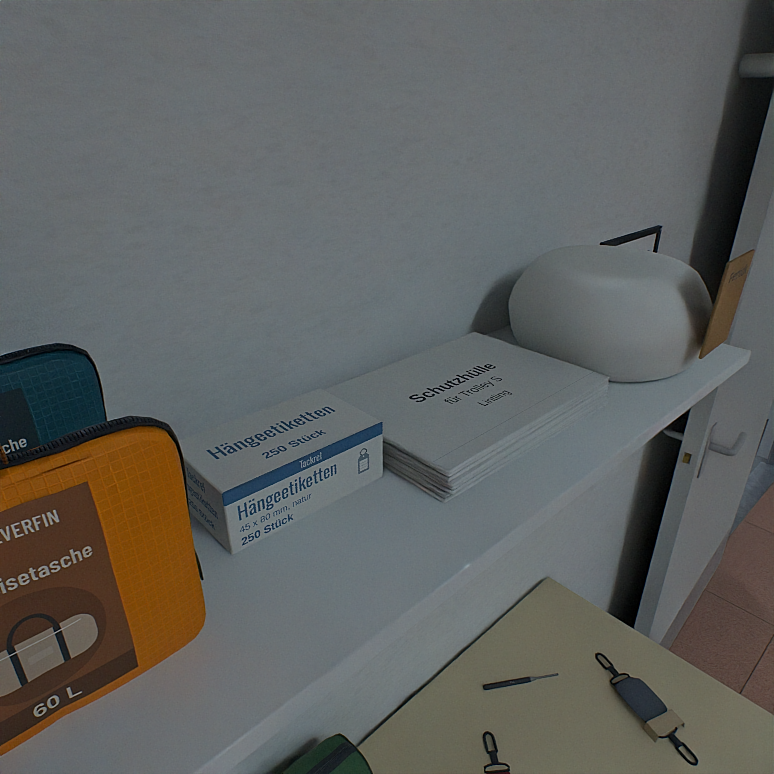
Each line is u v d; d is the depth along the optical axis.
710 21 1.061
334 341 0.685
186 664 0.372
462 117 0.710
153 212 0.497
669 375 0.727
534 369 0.688
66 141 0.437
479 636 1.239
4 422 0.390
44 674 0.313
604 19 0.842
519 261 0.892
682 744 1.009
